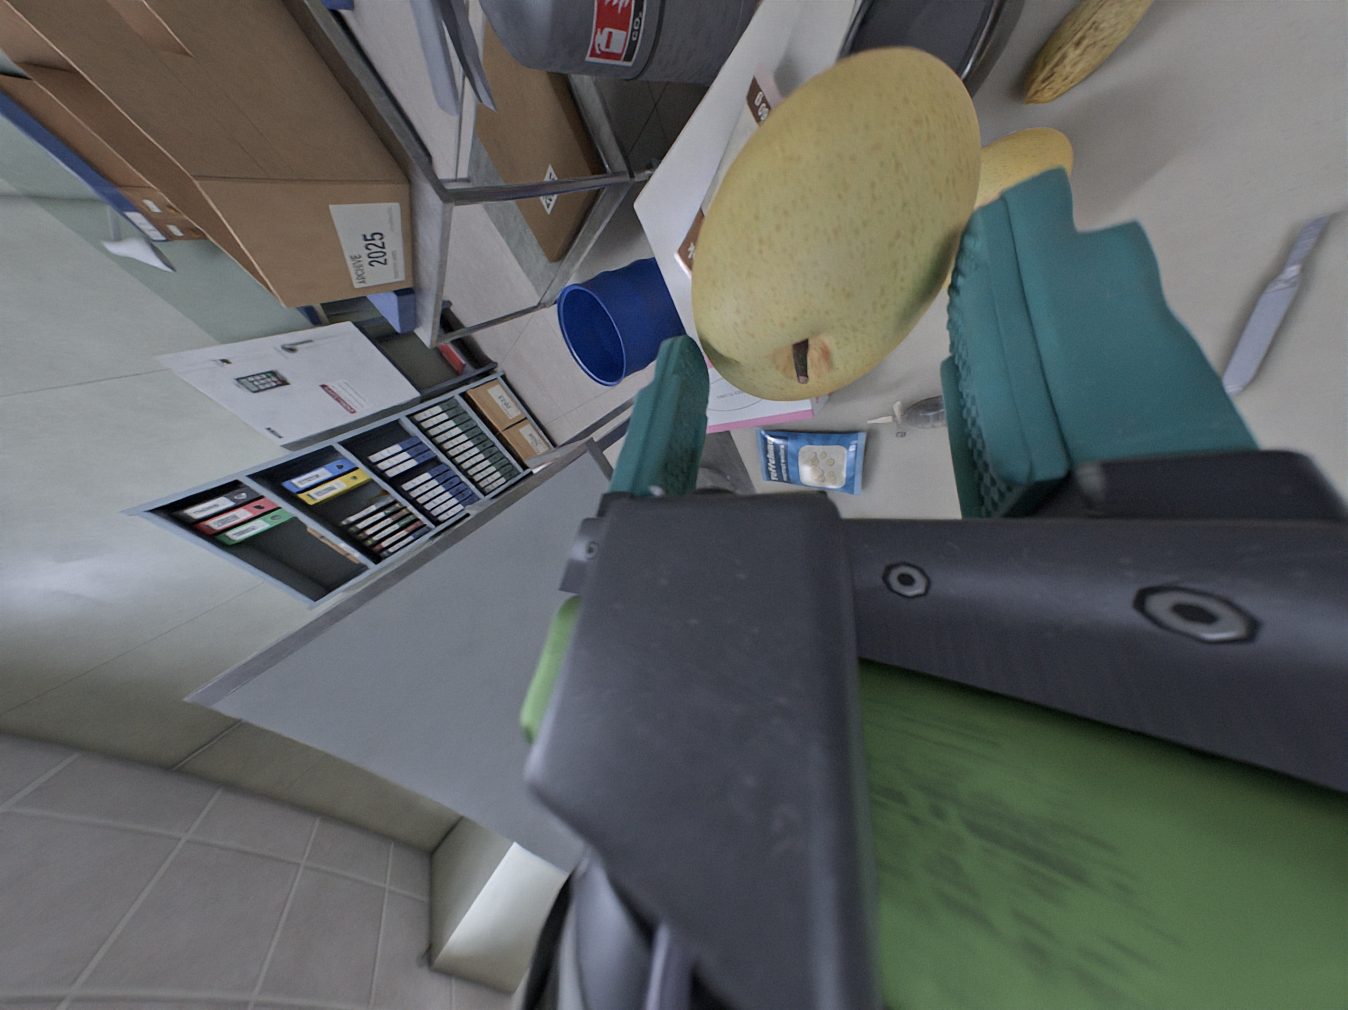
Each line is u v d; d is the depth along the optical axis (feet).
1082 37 0.733
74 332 6.341
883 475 1.584
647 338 3.454
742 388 0.391
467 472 8.699
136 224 5.828
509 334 7.612
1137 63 0.779
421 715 1.955
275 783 7.626
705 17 2.339
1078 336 0.171
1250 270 0.843
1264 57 0.735
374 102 1.918
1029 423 0.166
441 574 1.989
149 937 5.425
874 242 0.250
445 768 2.042
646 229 1.544
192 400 6.886
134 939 5.343
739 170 0.293
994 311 0.199
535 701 0.206
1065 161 0.776
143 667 6.674
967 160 0.260
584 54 1.965
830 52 0.964
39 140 5.130
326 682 1.719
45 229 6.292
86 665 6.408
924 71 0.251
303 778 7.850
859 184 0.242
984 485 0.210
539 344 7.082
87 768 6.323
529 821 2.374
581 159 3.003
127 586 6.552
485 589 2.141
